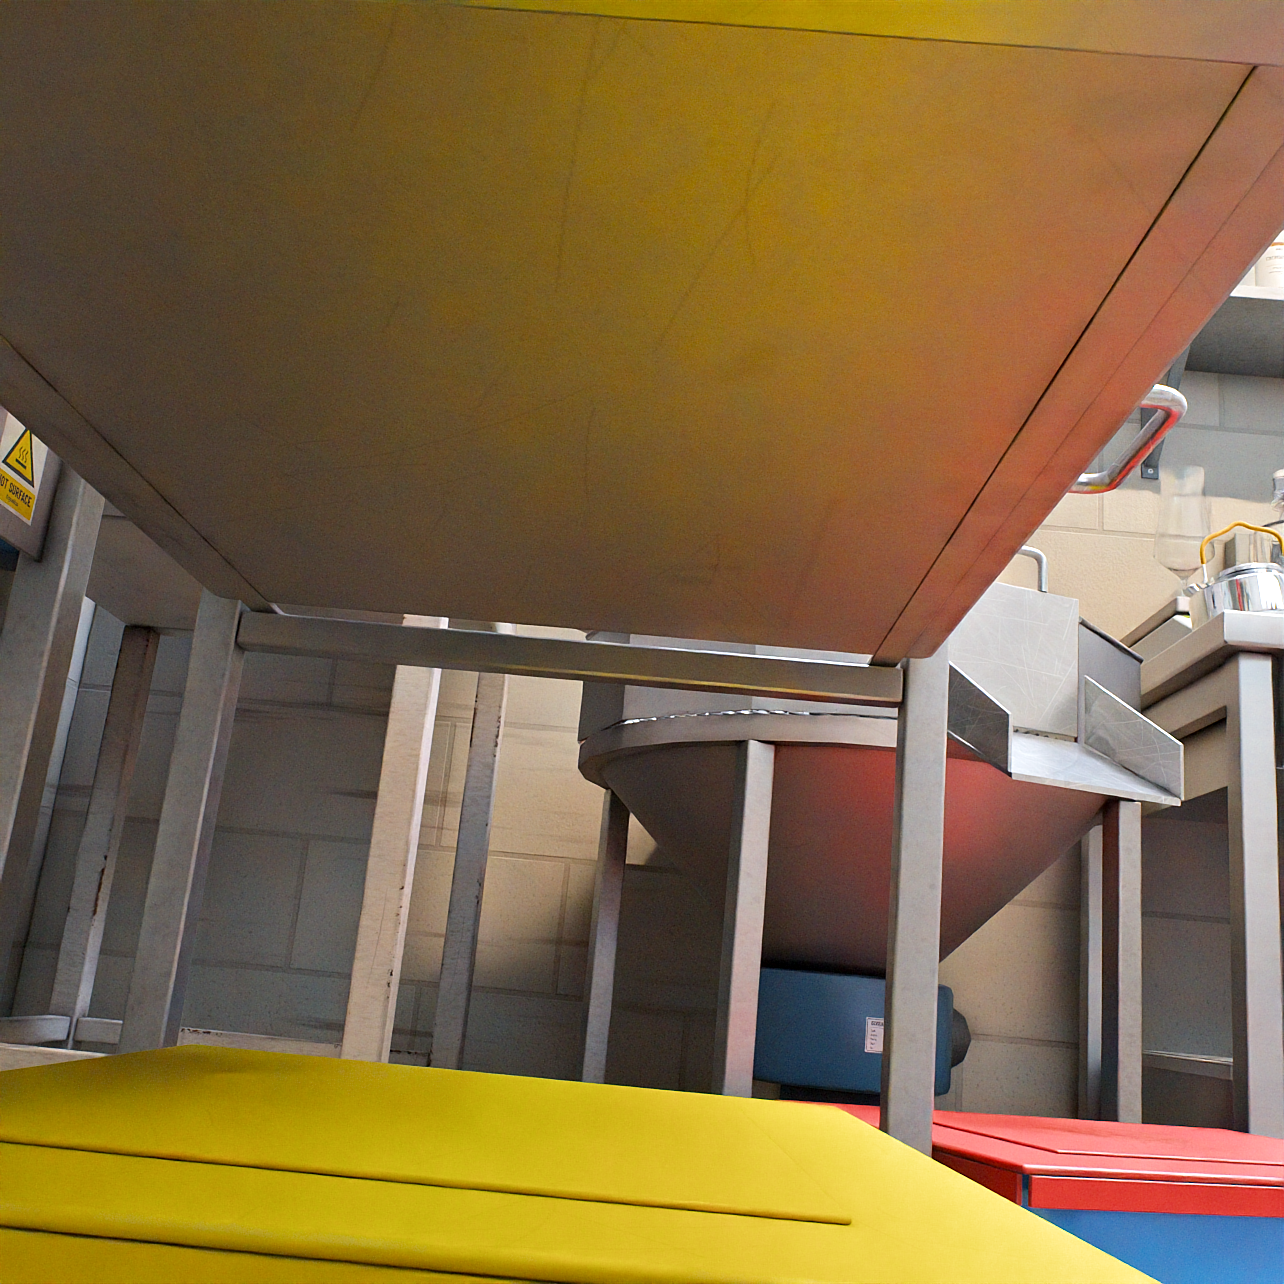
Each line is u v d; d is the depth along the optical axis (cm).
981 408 51.5
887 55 32.9
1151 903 193.8
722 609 81.7
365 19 33.3
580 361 50.8
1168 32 27.5
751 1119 64.1
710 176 38.5
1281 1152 98.2
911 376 49.4
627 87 35.0
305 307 48.6
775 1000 139.6
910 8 27.6
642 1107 62.2
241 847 197.4
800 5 27.8
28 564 86.0
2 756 82.7
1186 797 164.2
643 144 37.3
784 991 139.4
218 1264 28.0
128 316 50.6
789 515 64.8
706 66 33.9
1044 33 27.9
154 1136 37.9
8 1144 35.4
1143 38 27.7
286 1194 32.2
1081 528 209.1
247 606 91.4
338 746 201.3
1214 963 191.5
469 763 181.2
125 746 182.3
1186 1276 79.4
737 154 37.3
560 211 41.0
